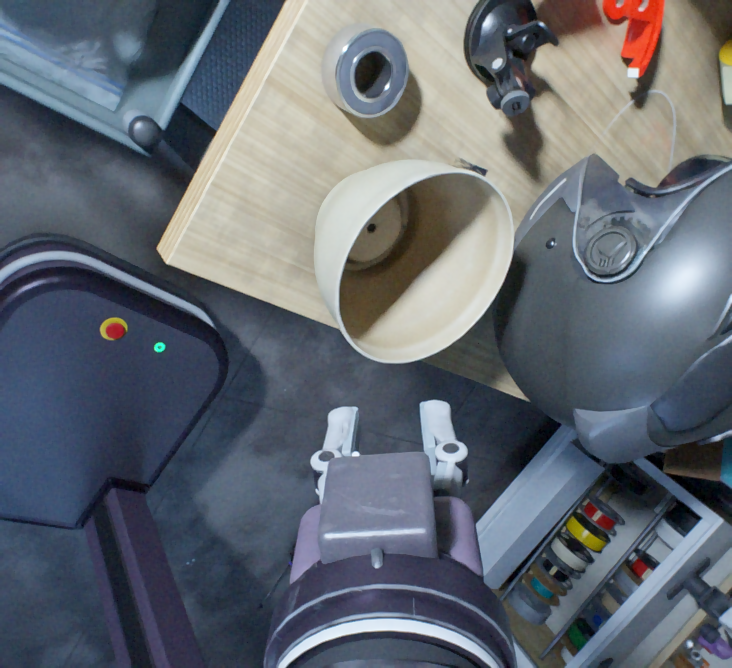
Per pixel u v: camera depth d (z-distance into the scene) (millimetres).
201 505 1905
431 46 496
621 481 2740
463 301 543
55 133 1193
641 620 2202
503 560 2598
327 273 451
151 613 1100
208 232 482
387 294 565
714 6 630
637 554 2632
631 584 2593
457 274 553
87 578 1825
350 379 1946
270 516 2094
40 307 1077
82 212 1292
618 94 626
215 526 1984
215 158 467
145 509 1340
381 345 517
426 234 562
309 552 188
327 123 485
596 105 619
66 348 1139
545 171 631
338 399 1966
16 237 1253
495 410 2443
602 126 638
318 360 1837
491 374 765
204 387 1341
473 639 155
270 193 492
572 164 645
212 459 1830
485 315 701
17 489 1240
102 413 1248
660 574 2132
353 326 518
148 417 1308
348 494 177
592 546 2786
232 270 510
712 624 2481
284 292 547
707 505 2570
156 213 1370
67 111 491
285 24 443
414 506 170
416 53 492
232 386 1726
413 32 482
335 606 158
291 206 507
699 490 2823
